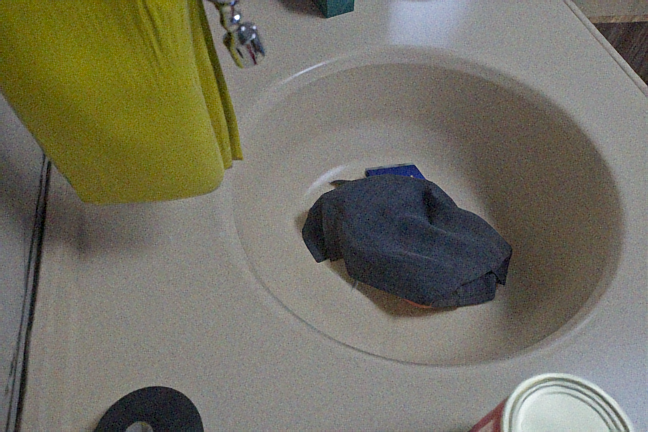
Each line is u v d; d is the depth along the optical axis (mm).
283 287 603
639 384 399
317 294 614
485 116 667
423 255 588
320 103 662
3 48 265
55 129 310
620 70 623
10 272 380
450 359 558
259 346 414
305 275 629
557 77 614
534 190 650
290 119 642
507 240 659
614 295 444
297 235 663
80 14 263
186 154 349
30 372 365
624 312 435
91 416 381
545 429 275
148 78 294
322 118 682
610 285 453
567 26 675
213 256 463
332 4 664
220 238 474
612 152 543
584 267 527
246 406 386
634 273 457
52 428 357
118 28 272
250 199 604
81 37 271
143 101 305
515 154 663
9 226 391
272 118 611
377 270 598
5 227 384
